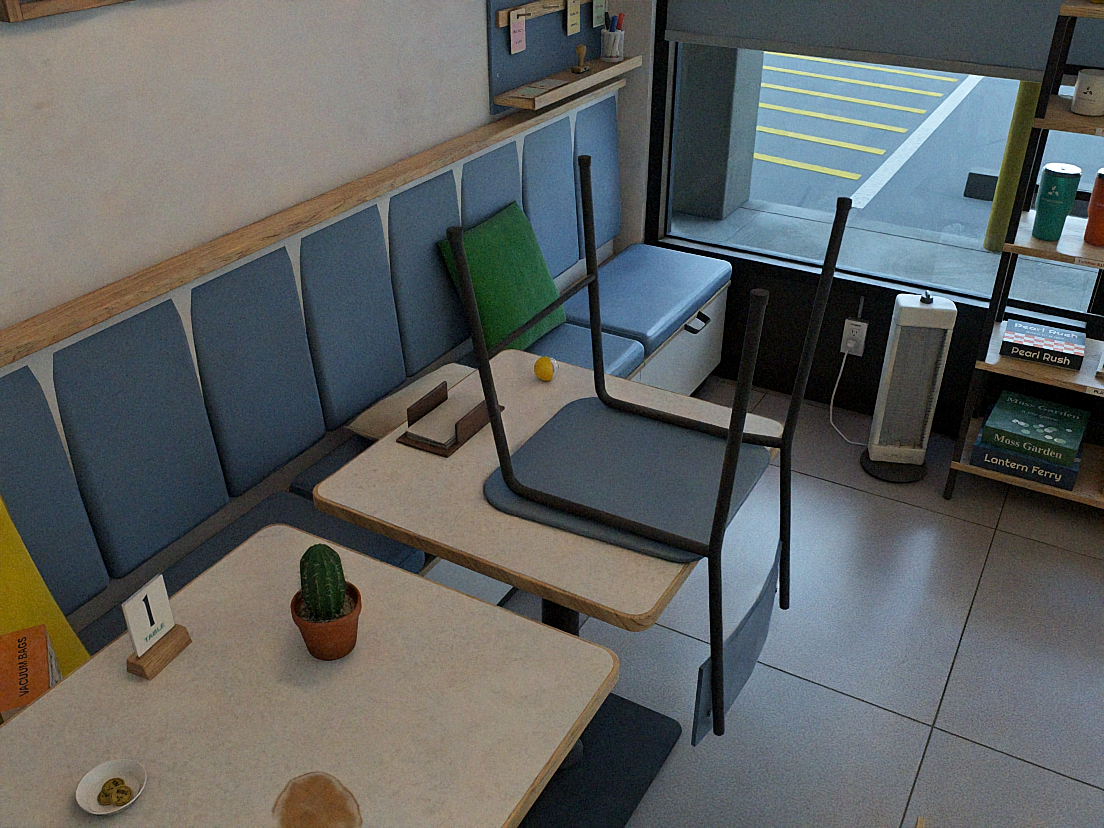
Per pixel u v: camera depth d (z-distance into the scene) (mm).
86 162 1678
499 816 1111
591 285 1761
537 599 2536
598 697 1266
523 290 2613
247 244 1929
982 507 2880
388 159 2372
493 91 2657
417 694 1265
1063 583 2595
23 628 1526
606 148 3184
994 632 2438
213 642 1341
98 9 1623
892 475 2971
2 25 1493
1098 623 2466
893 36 2749
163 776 1153
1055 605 2522
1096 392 2564
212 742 1196
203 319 1905
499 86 2675
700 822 1975
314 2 2035
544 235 2948
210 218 1944
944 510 2867
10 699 1330
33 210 1616
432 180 2440
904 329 2834
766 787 2047
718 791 2039
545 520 1562
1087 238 2516
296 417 2176
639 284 3067
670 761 2103
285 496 2111
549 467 1683
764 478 3002
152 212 1822
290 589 1434
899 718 2205
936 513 2855
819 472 3030
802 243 4646
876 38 2773
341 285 2225
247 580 1450
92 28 1623
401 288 2414
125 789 1125
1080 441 2715
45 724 1217
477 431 1796
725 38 2972
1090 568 2647
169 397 1869
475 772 1162
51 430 1668
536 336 2670
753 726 2185
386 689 1271
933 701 2247
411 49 2341
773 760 2106
